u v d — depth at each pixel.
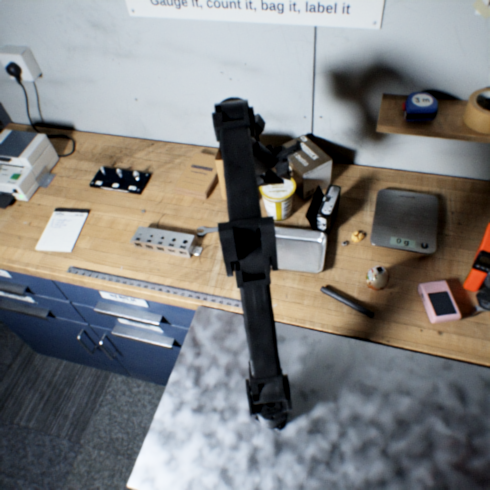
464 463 0.826
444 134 1.022
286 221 1.214
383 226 1.152
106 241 1.228
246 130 0.750
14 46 1.321
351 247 1.144
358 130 1.234
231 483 0.841
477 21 0.937
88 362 1.842
